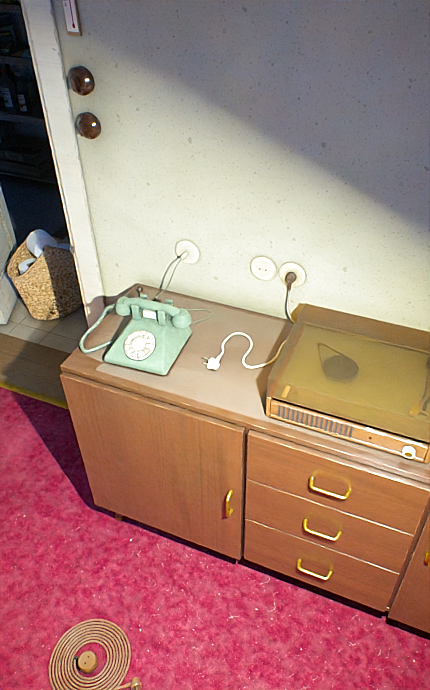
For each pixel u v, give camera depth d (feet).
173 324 5.139
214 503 5.464
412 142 4.236
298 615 6.005
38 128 14.090
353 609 6.048
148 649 5.756
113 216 5.815
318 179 4.704
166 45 4.517
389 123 4.217
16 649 5.764
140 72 4.743
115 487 6.050
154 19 4.428
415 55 3.882
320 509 4.851
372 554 4.955
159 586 6.258
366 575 5.193
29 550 6.599
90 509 7.014
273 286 5.559
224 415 4.673
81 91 4.974
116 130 5.177
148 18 4.442
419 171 4.344
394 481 4.269
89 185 5.691
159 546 6.626
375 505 4.530
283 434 4.518
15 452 7.705
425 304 5.023
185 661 5.666
